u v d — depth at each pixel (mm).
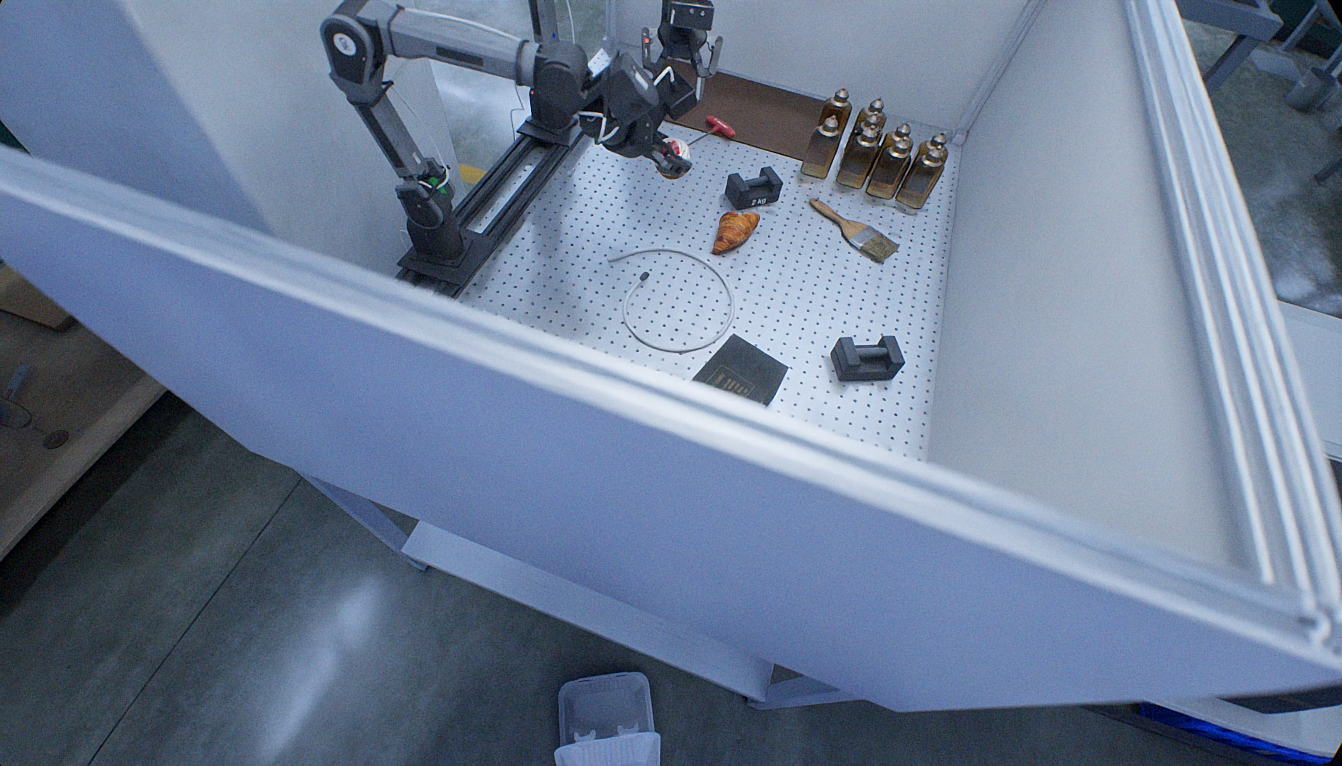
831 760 1395
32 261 483
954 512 304
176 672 1390
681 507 410
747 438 319
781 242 1217
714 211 1255
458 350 337
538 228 1184
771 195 1262
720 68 1582
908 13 1325
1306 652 278
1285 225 2727
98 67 780
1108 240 649
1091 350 607
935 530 305
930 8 1302
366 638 1462
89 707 1336
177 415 1758
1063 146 857
